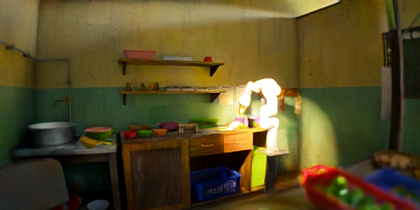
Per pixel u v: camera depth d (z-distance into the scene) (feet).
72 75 6.072
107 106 6.581
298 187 2.283
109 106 6.608
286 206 1.846
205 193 6.991
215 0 8.010
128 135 5.624
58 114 5.931
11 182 2.735
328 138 8.525
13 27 3.940
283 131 9.715
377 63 6.428
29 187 2.994
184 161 6.225
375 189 1.813
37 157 4.138
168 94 7.417
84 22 6.120
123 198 6.861
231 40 8.372
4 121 3.664
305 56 9.547
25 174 2.985
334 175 2.268
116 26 6.564
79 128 6.226
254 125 7.564
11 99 4.031
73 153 4.423
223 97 8.301
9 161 3.735
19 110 4.463
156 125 7.085
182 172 6.211
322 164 8.787
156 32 7.136
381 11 6.049
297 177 9.189
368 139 6.839
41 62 5.626
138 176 5.663
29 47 5.027
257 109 9.024
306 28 9.345
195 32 7.730
